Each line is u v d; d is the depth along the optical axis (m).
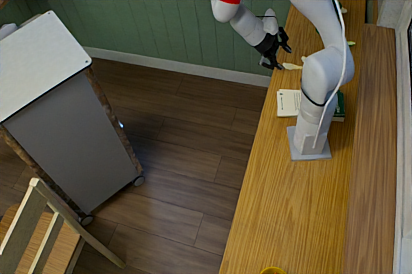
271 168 1.003
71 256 1.289
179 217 1.809
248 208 0.943
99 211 1.880
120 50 2.424
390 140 0.812
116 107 2.282
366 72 0.935
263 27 1.031
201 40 2.098
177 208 1.838
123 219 1.839
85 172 1.578
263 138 1.063
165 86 2.339
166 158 2.020
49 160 1.392
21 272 1.266
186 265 1.671
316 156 0.995
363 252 0.680
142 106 2.262
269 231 0.903
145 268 1.685
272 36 1.063
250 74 2.192
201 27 2.017
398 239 0.670
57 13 2.319
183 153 2.026
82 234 1.337
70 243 1.312
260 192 0.965
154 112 2.223
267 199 0.952
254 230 0.908
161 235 1.767
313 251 0.863
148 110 2.238
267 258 0.866
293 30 1.316
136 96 2.317
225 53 2.119
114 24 2.234
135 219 1.831
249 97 2.205
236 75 2.240
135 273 1.677
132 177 1.844
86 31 2.378
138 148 2.081
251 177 0.994
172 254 1.707
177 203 1.854
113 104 2.300
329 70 0.742
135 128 2.168
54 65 1.243
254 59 2.081
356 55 1.210
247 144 2.011
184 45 2.179
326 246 0.866
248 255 0.875
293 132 1.049
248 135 2.045
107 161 1.632
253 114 2.126
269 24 1.016
